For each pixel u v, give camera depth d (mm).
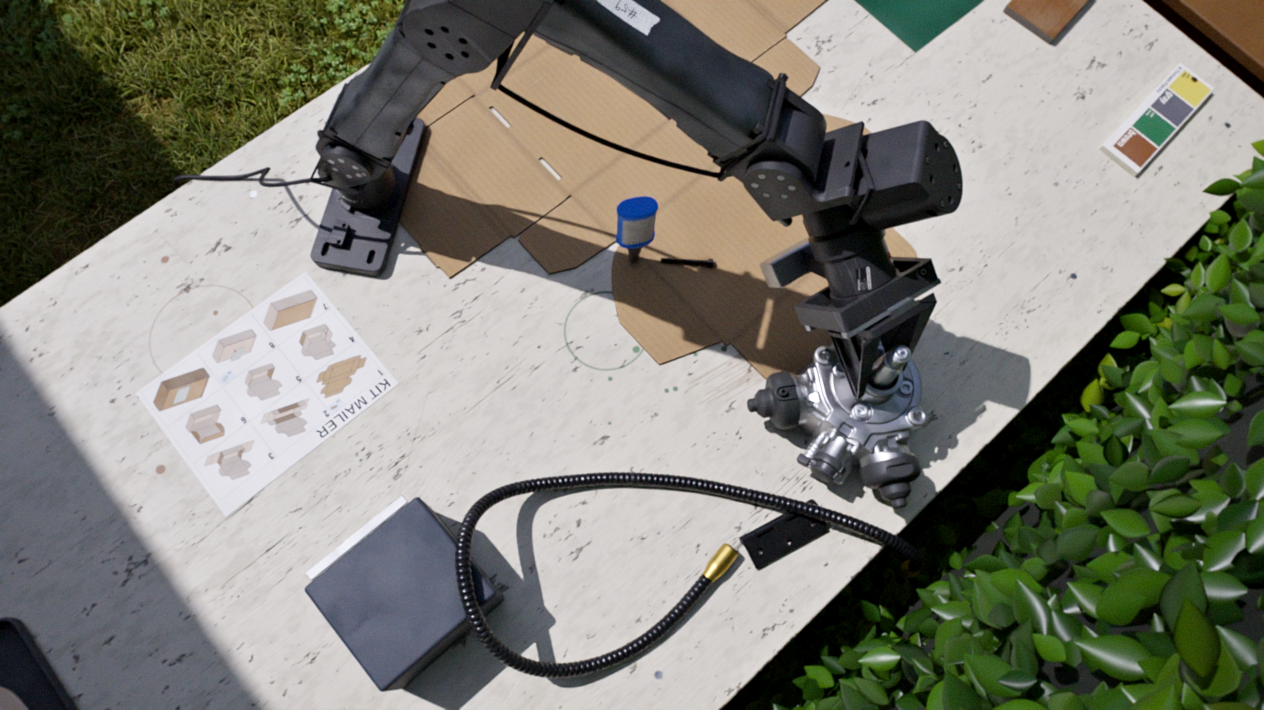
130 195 1716
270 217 900
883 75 993
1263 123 996
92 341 848
